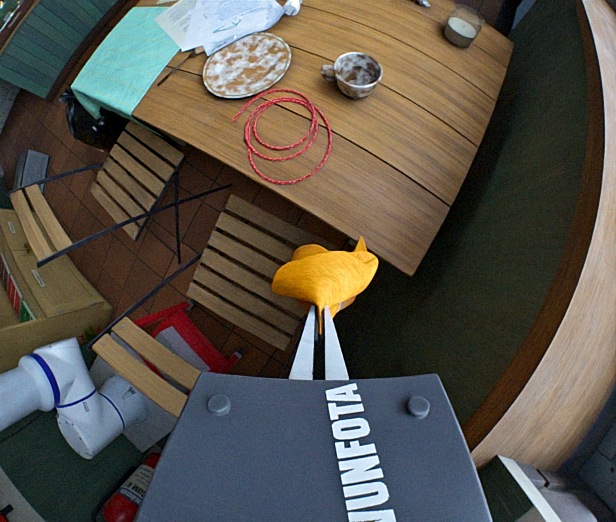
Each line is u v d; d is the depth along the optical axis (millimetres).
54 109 1360
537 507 59
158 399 403
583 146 163
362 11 406
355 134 425
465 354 255
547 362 121
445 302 374
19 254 858
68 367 448
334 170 431
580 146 169
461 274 371
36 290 818
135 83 463
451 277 399
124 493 497
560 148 213
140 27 459
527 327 182
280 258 749
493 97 389
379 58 411
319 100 427
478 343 244
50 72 1124
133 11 462
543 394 121
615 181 105
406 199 421
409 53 404
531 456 122
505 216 314
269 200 1199
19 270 810
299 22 422
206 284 774
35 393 312
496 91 387
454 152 408
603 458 89
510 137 385
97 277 1323
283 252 748
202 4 434
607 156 105
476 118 398
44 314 786
